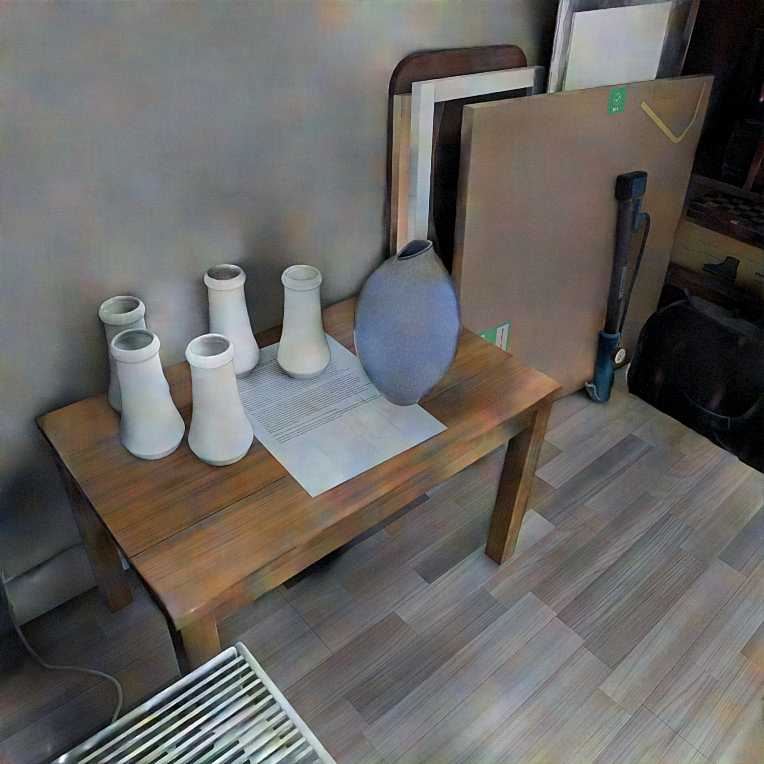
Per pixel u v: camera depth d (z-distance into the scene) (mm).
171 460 787
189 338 991
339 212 1070
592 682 990
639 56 1354
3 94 676
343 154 1019
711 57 1505
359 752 892
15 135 703
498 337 1300
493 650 1028
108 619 1036
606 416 1519
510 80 1101
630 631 1065
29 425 880
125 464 777
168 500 735
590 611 1093
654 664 1018
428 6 988
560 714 948
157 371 736
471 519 1247
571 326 1447
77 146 752
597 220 1328
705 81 1339
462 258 1137
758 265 1491
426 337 777
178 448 804
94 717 909
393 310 780
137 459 785
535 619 1076
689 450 1436
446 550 1184
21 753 862
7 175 717
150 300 915
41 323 825
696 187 1792
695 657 1030
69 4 676
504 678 990
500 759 893
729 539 1233
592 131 1194
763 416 1322
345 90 963
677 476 1368
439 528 1225
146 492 743
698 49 1448
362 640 1031
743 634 1067
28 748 868
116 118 767
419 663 1004
